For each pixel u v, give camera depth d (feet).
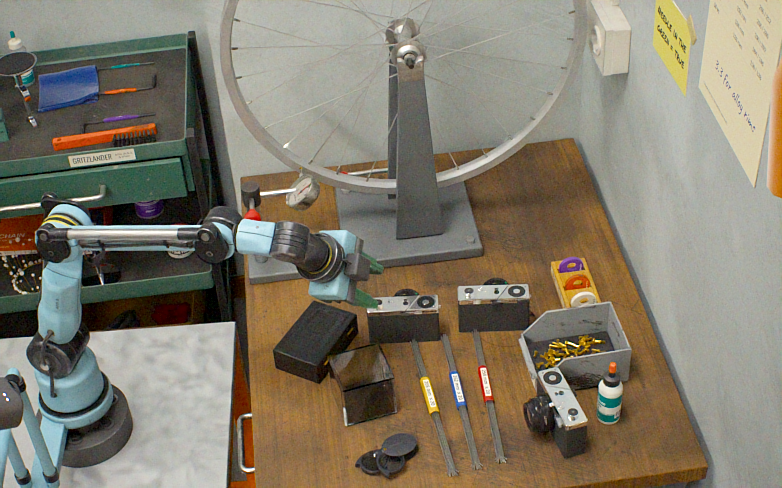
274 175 7.393
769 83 4.365
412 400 5.927
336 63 7.059
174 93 8.489
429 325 6.150
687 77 5.306
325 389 6.015
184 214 9.338
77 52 8.889
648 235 6.271
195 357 7.114
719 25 4.810
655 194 6.050
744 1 4.505
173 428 6.697
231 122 7.227
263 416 5.899
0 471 4.944
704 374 5.587
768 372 4.744
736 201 4.886
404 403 5.915
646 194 6.215
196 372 7.019
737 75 4.681
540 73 7.274
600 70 6.291
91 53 8.909
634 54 6.113
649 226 6.232
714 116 5.025
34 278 8.856
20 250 9.049
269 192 6.422
